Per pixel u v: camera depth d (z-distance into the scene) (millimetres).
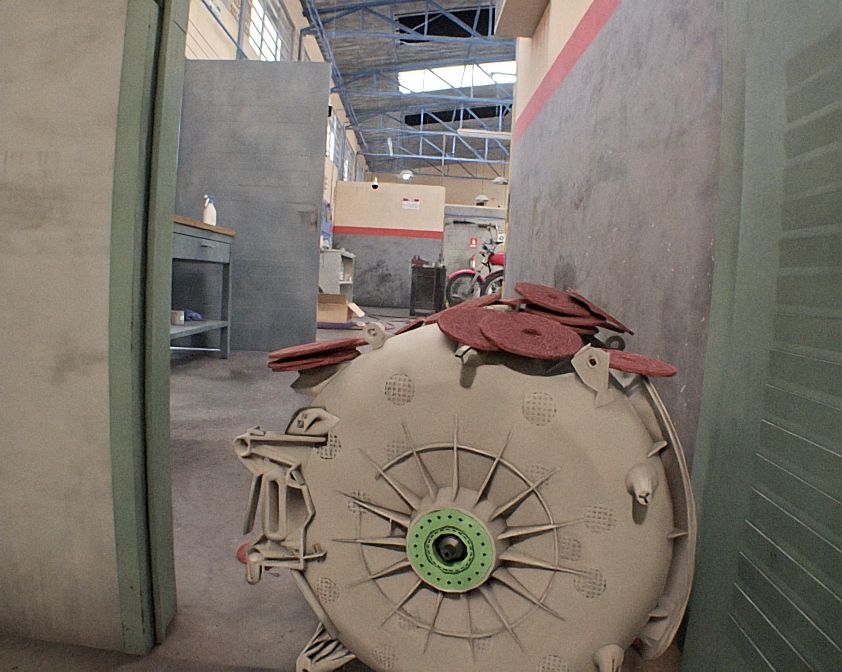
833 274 521
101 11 689
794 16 580
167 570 868
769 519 606
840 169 507
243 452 720
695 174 1203
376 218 12090
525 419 618
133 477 753
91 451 752
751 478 659
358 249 12152
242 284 4101
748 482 665
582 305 830
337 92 10139
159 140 740
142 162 720
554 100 2599
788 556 556
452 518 635
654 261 1422
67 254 723
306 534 708
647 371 611
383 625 690
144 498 785
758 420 655
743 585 646
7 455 751
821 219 541
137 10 686
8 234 718
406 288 12259
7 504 759
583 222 2077
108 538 766
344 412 680
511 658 645
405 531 695
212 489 1478
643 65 1505
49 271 725
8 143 705
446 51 9847
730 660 650
